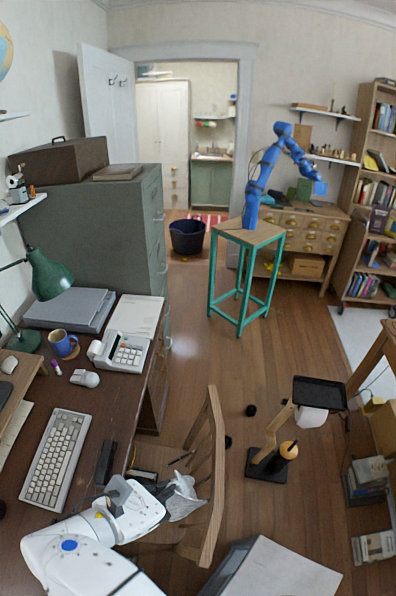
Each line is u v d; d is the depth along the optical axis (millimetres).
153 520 369
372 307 2366
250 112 1898
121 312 1223
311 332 2130
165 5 1387
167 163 3910
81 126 1571
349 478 1145
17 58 836
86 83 1186
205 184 4022
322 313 2314
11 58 563
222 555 958
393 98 1540
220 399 1679
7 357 900
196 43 1572
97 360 952
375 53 1359
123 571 201
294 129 1765
